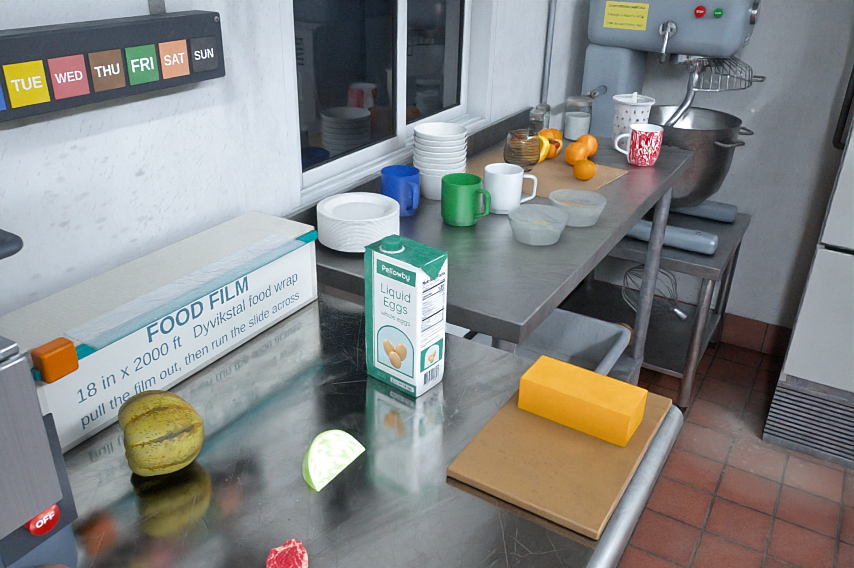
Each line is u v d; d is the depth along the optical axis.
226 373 1.003
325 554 0.719
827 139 2.432
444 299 0.939
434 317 0.932
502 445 0.856
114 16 0.944
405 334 0.928
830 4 2.289
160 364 0.939
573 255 1.339
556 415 0.895
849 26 2.285
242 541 0.732
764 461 2.237
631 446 0.859
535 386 0.897
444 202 1.445
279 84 1.241
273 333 1.103
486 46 1.887
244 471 0.825
